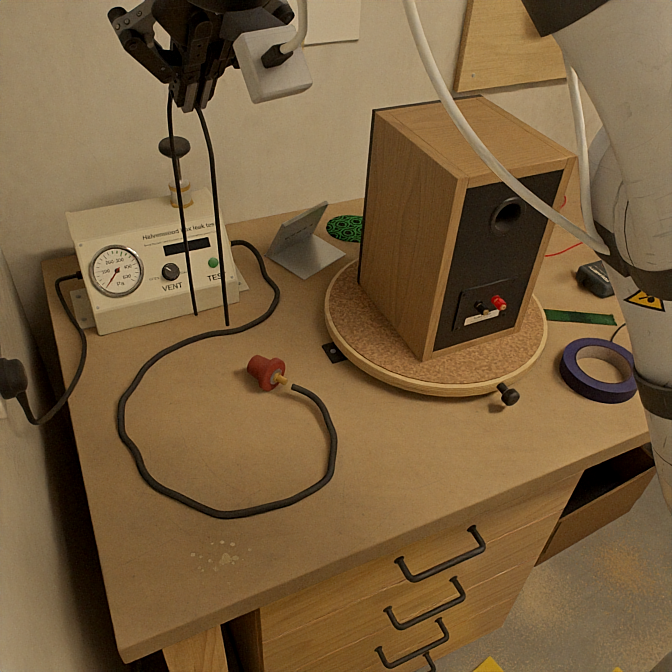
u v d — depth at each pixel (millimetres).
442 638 1134
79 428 797
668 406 383
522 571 1202
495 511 952
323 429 815
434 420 835
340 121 1146
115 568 660
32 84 892
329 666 1070
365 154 1215
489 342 898
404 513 727
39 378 1058
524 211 750
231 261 967
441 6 1088
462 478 767
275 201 1194
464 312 824
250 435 802
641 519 1728
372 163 844
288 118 1097
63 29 865
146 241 920
